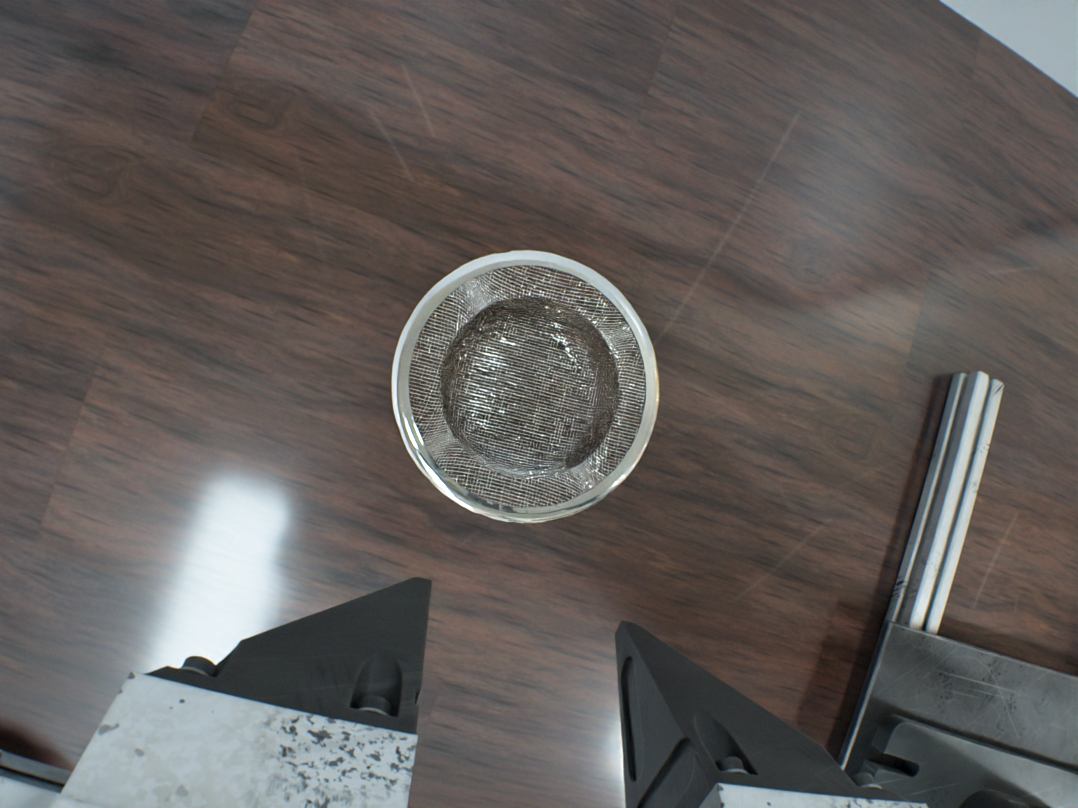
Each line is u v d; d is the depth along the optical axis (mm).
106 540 266
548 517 281
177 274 275
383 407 293
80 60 266
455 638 298
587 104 317
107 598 265
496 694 301
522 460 306
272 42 285
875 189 352
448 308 300
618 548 315
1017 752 336
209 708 88
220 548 277
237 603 277
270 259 284
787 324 338
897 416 352
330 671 108
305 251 287
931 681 323
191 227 277
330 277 289
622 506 316
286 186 286
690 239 327
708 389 327
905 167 358
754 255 335
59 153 264
